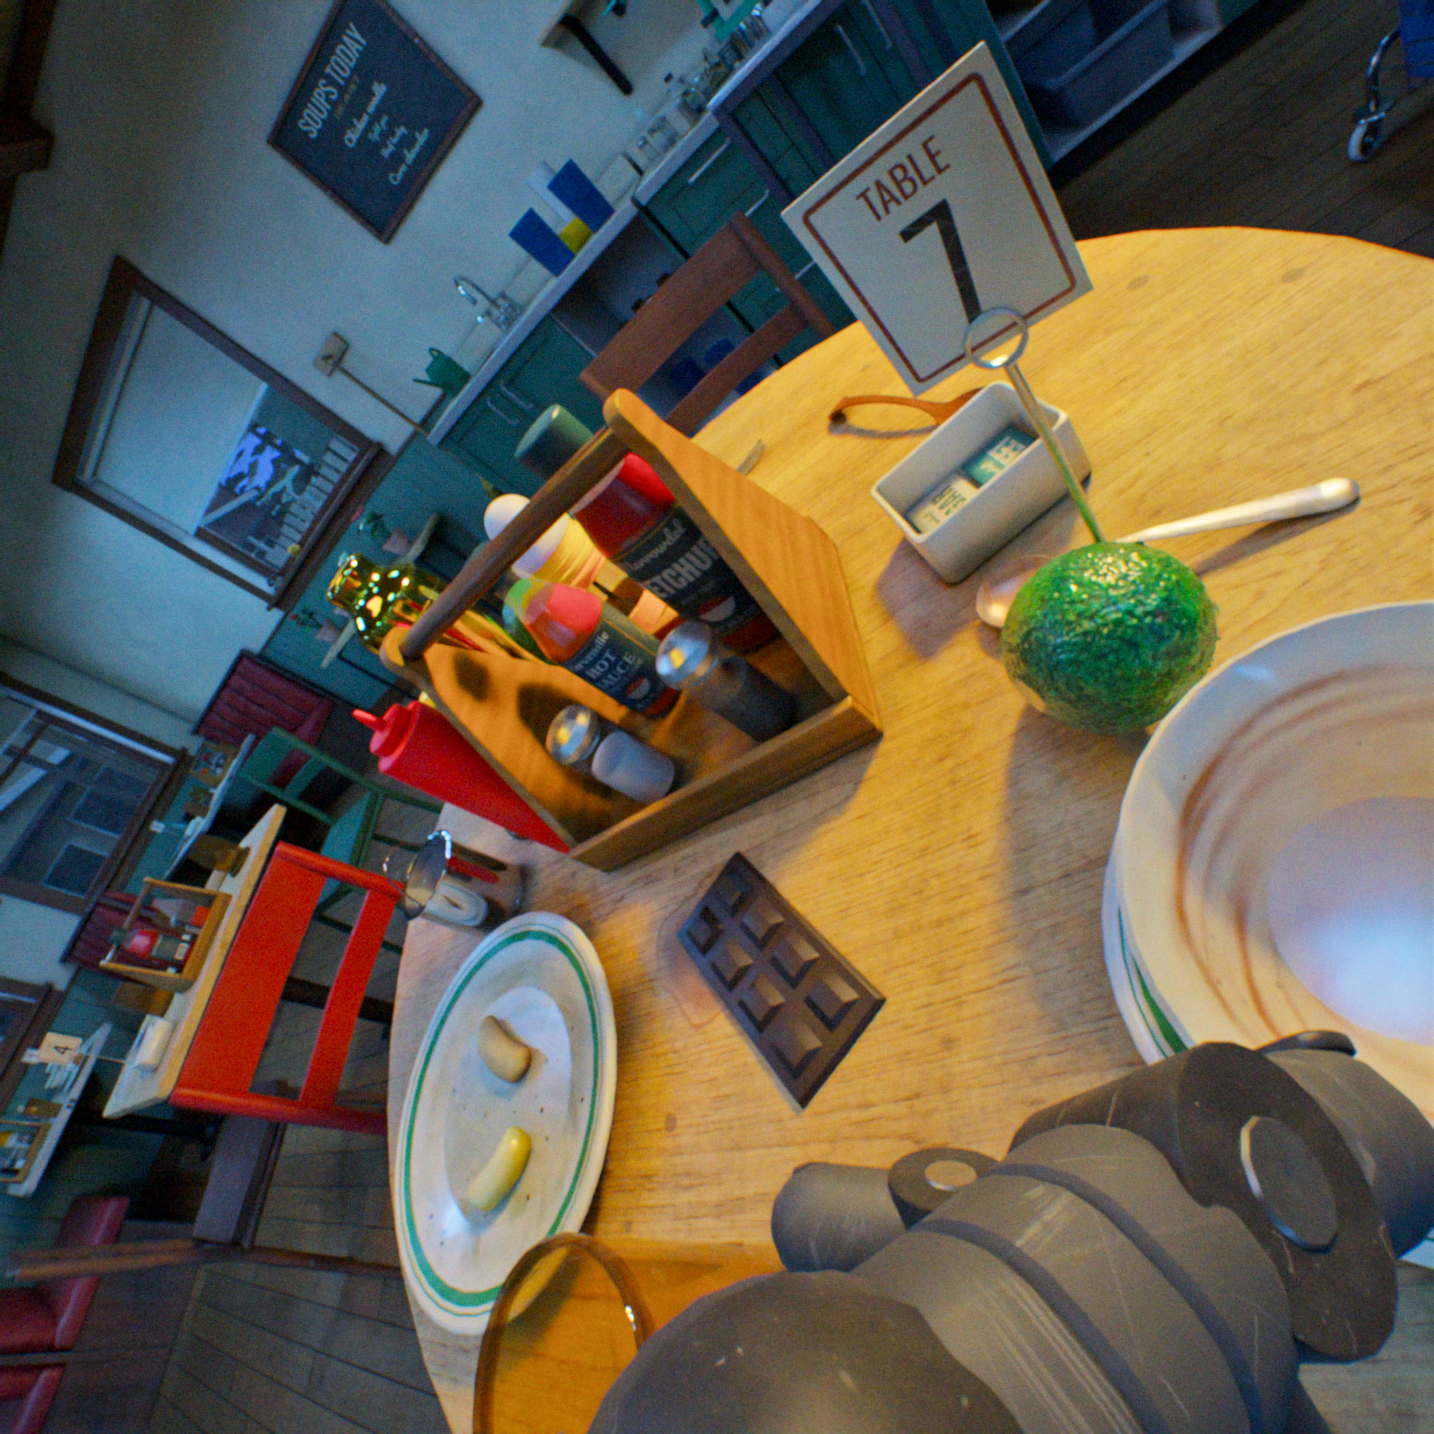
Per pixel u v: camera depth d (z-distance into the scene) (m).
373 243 2.321
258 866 1.546
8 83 1.795
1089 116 1.703
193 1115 3.394
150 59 1.816
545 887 0.501
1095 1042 0.208
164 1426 1.923
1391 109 1.129
